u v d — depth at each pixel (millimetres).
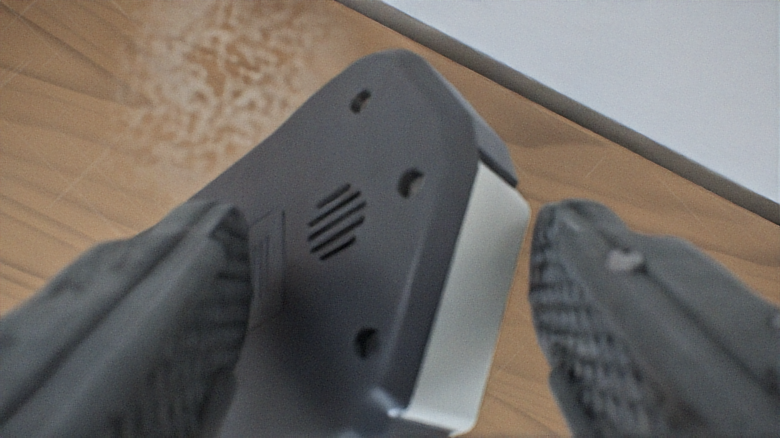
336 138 125
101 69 232
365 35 243
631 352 68
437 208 98
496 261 106
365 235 107
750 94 192
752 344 55
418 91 113
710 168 264
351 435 92
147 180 232
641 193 255
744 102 199
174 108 234
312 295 110
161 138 233
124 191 231
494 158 108
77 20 231
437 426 99
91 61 231
